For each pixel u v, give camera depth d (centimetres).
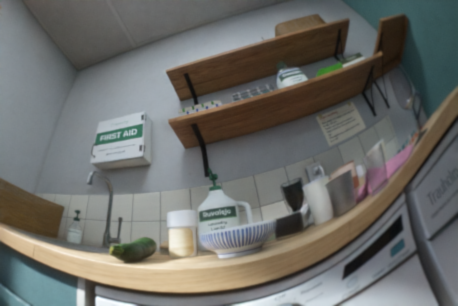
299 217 32.2
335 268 7.5
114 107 147.2
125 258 24.0
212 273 16.4
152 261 28.3
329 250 10.2
